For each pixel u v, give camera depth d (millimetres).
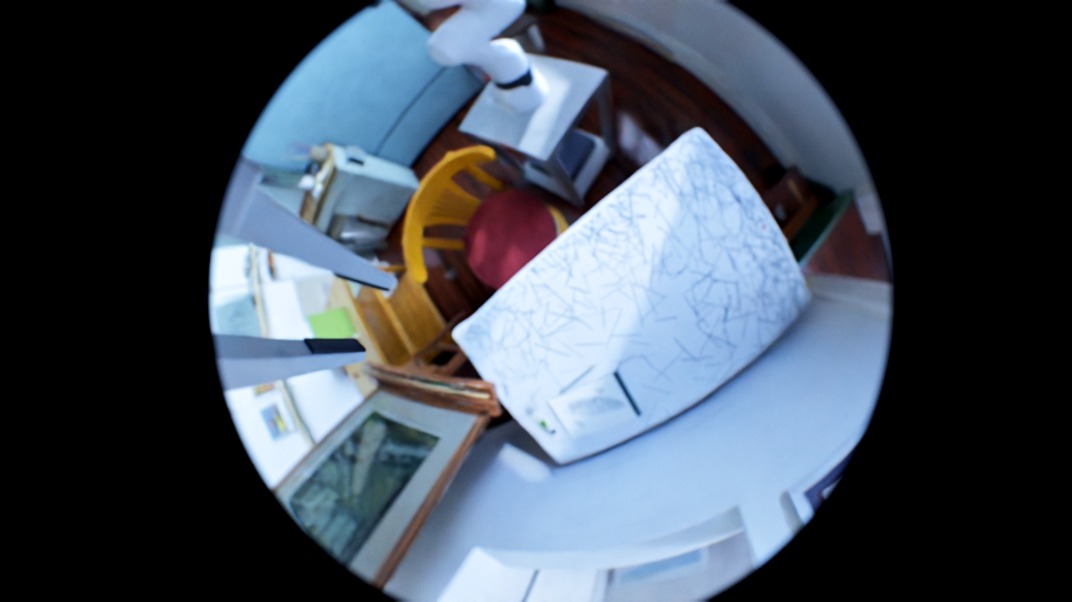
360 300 1192
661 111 1026
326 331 776
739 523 208
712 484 294
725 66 647
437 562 388
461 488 945
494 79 450
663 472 421
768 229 388
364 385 985
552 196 1293
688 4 405
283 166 620
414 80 888
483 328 630
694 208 442
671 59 880
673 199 453
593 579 581
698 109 952
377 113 915
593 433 584
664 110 1019
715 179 414
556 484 631
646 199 471
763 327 421
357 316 899
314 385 830
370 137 1027
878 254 322
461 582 302
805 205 637
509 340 613
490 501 709
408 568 354
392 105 945
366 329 924
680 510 288
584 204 1250
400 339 1103
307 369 53
